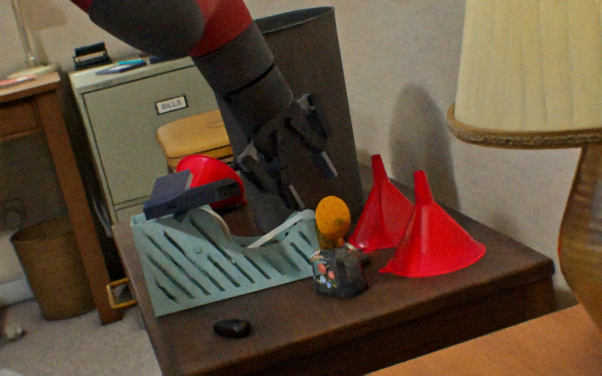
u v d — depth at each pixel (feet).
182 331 3.851
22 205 10.905
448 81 5.009
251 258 4.236
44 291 10.073
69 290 10.060
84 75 9.744
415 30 5.251
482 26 2.243
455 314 3.718
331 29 4.643
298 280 4.118
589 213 2.361
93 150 8.920
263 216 4.820
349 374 3.650
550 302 3.809
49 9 10.613
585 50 2.031
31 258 9.951
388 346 3.671
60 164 9.320
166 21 3.167
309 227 4.075
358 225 4.411
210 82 3.724
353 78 6.563
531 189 4.430
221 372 3.476
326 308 3.749
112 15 3.133
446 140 5.260
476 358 2.771
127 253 5.092
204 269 4.127
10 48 10.582
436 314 3.698
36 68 10.171
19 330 9.873
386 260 4.117
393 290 3.774
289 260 4.261
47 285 10.030
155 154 9.061
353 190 4.823
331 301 3.807
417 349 3.703
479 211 5.091
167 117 9.029
